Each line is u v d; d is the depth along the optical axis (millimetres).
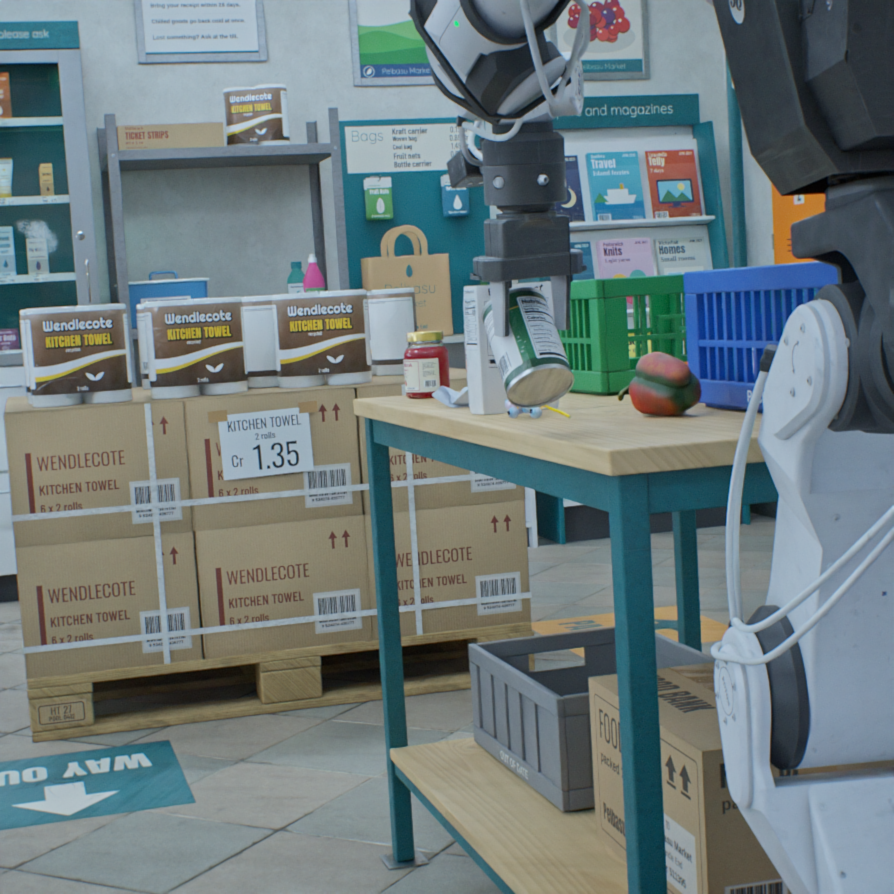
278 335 3773
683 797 1810
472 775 2435
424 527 3739
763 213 6080
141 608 3586
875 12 1008
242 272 5822
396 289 4082
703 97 6256
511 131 1542
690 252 6141
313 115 5848
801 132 1106
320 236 5884
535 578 5205
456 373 3999
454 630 3777
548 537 6007
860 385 1123
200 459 3594
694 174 6163
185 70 5712
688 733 1821
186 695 3895
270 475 3636
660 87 6205
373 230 5925
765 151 1186
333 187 5482
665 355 1866
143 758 3358
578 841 2114
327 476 3671
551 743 2238
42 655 3539
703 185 6185
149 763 3317
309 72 5833
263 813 2944
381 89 5909
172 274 5755
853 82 1022
